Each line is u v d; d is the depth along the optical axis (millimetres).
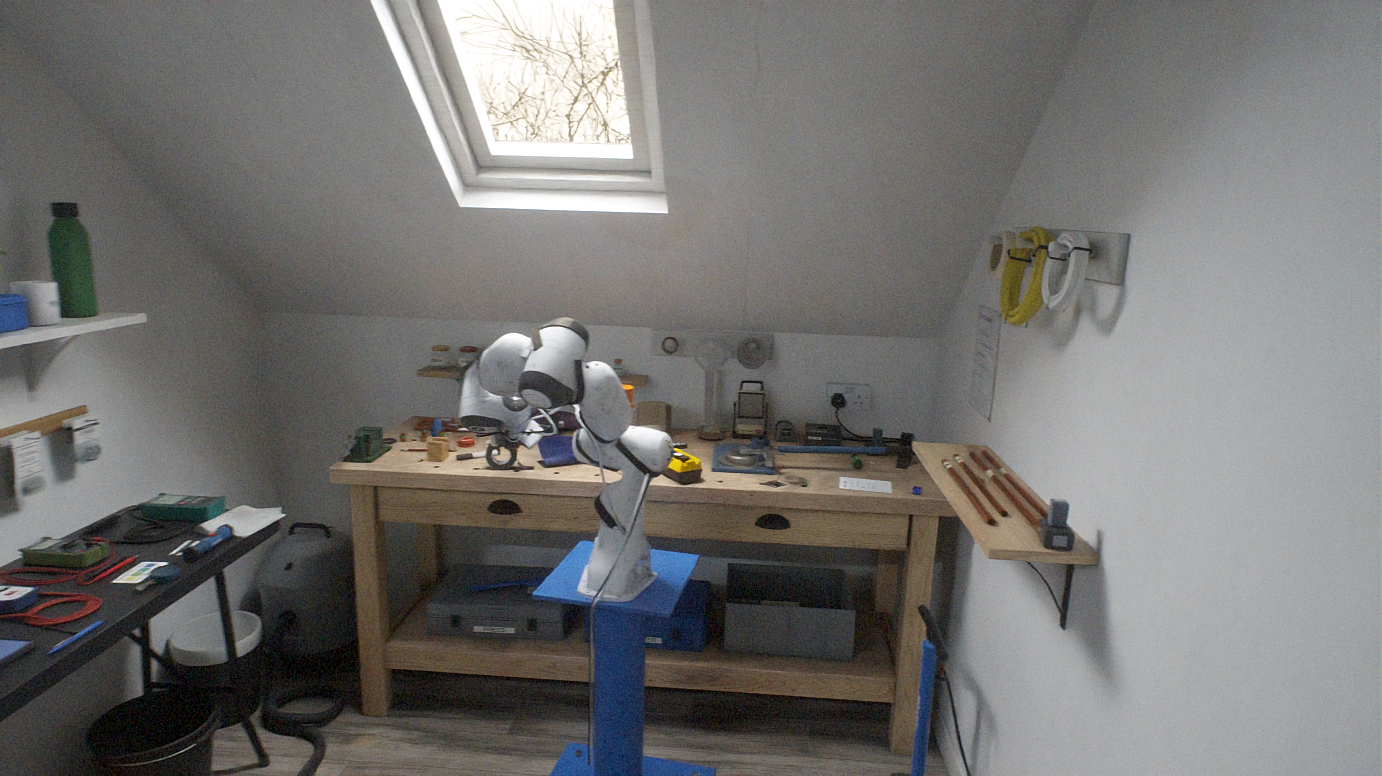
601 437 1894
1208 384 1187
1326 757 922
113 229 2239
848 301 2642
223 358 2740
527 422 2090
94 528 2121
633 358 2897
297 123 2098
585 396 1785
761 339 2831
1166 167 1334
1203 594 1176
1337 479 925
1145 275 1388
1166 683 1264
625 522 2004
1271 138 1068
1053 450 1756
